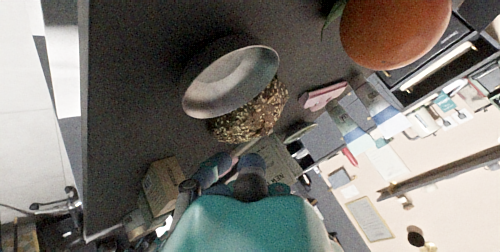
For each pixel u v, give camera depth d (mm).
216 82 205
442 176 1590
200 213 86
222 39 147
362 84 447
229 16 151
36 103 1096
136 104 181
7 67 890
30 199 1850
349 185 2289
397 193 1809
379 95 433
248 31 174
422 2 147
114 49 129
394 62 173
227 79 209
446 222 1762
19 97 1025
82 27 122
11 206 1796
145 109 193
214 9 140
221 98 215
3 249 2063
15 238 1890
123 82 154
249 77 211
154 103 192
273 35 195
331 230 2520
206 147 364
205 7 136
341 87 424
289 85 315
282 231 79
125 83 156
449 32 1213
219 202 90
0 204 1694
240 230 81
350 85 464
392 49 163
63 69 524
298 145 2544
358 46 176
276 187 147
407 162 1877
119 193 343
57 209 2018
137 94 172
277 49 218
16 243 1875
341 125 501
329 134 1831
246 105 244
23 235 2173
